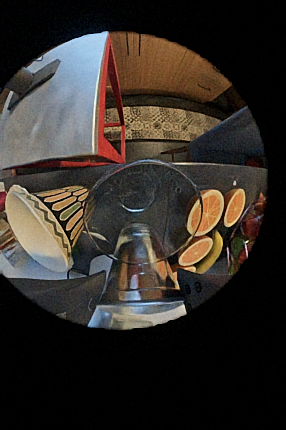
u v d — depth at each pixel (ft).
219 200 0.282
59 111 0.309
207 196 0.290
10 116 0.355
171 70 1.295
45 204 0.190
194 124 2.720
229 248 0.310
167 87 2.072
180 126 2.842
